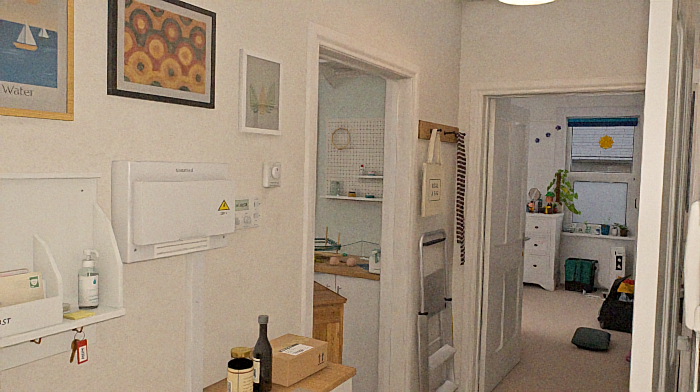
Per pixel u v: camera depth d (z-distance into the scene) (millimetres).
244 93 1812
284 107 2033
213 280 1756
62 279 1302
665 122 996
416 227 3156
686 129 1656
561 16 3357
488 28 3568
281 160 2032
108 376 1438
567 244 7686
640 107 7193
